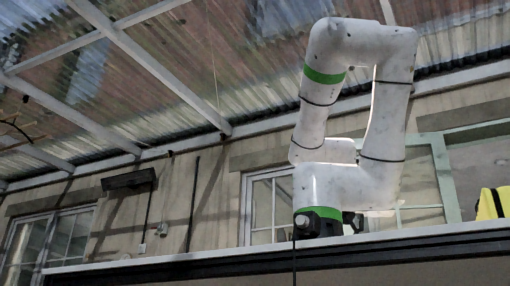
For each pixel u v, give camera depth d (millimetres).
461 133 2799
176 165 3881
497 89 2783
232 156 3609
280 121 3477
